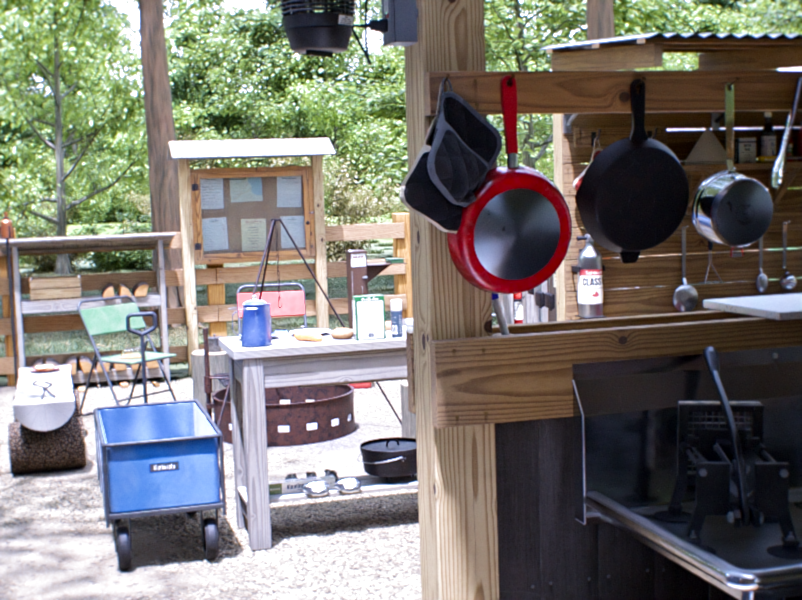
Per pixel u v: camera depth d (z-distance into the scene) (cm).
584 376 260.7
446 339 254.5
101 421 553.5
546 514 278.5
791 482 272.1
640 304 553.0
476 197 246.4
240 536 554.2
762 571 202.0
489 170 250.1
